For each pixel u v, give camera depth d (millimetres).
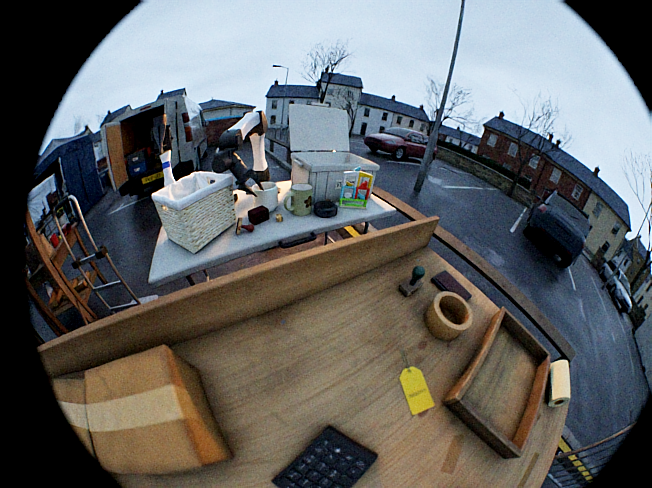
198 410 127
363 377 264
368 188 880
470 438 172
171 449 51
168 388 103
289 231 699
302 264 304
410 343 324
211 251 538
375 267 465
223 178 571
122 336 123
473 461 134
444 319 320
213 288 218
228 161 477
